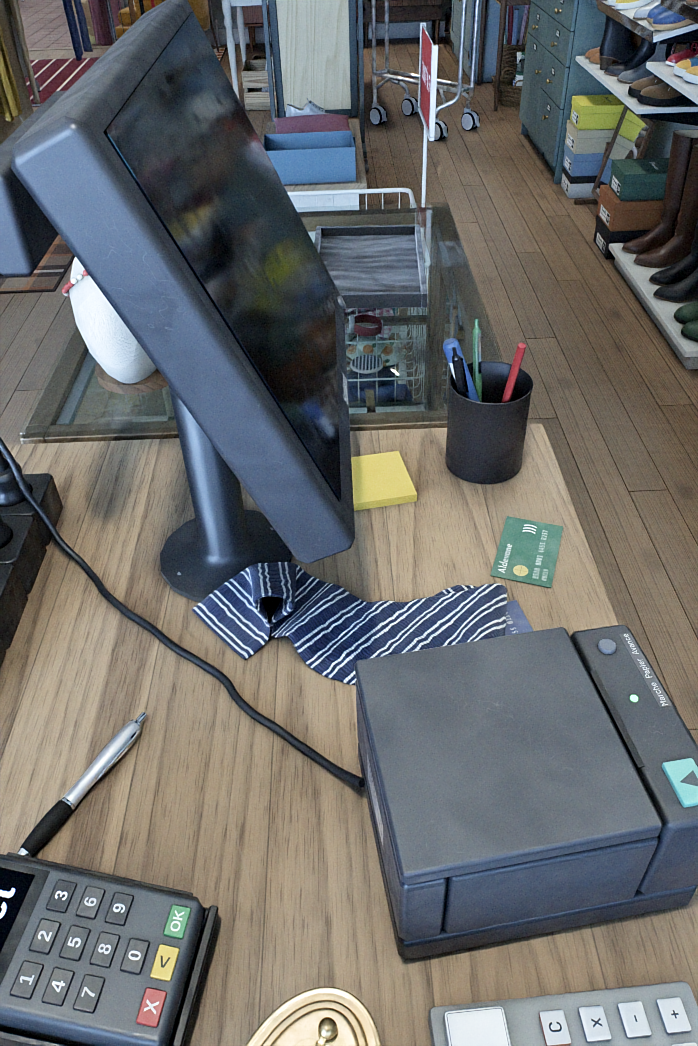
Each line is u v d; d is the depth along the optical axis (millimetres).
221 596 693
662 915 490
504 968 469
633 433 2470
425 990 461
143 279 383
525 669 491
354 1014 407
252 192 571
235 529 703
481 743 453
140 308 393
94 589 716
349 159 2918
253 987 465
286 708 613
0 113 3471
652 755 448
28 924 439
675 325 2823
